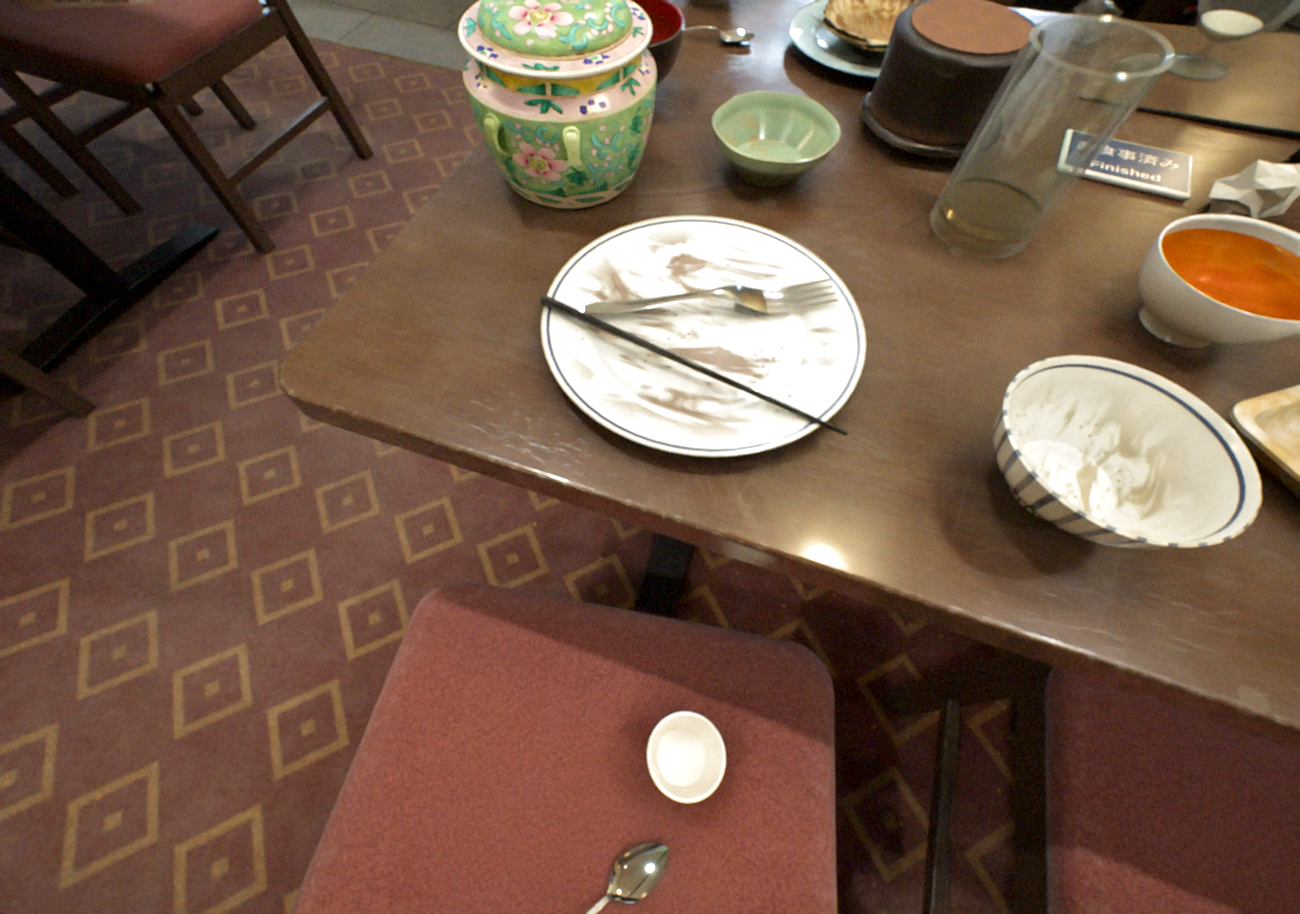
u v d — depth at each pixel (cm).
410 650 55.3
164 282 141.6
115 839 83.4
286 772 87.4
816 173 52.1
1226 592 31.9
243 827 83.9
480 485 113.6
